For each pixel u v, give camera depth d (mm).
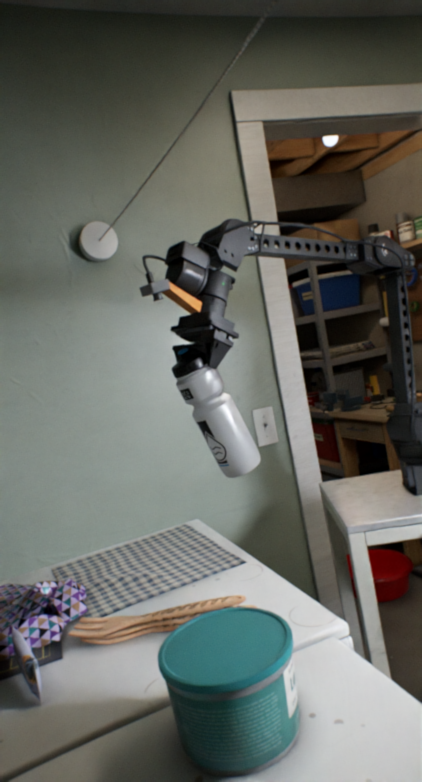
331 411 3511
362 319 3960
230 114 1649
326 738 634
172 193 1590
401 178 3370
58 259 1483
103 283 1525
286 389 1713
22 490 1461
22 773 699
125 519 1558
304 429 1738
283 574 1739
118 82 1532
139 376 1565
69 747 718
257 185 1665
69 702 799
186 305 929
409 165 3295
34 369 1465
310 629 863
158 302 1581
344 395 3379
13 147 1441
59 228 1482
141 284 1562
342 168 3661
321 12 1725
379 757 597
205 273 926
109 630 930
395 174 3408
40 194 1465
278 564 1732
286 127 1743
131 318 1554
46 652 944
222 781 603
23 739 743
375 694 689
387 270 1248
